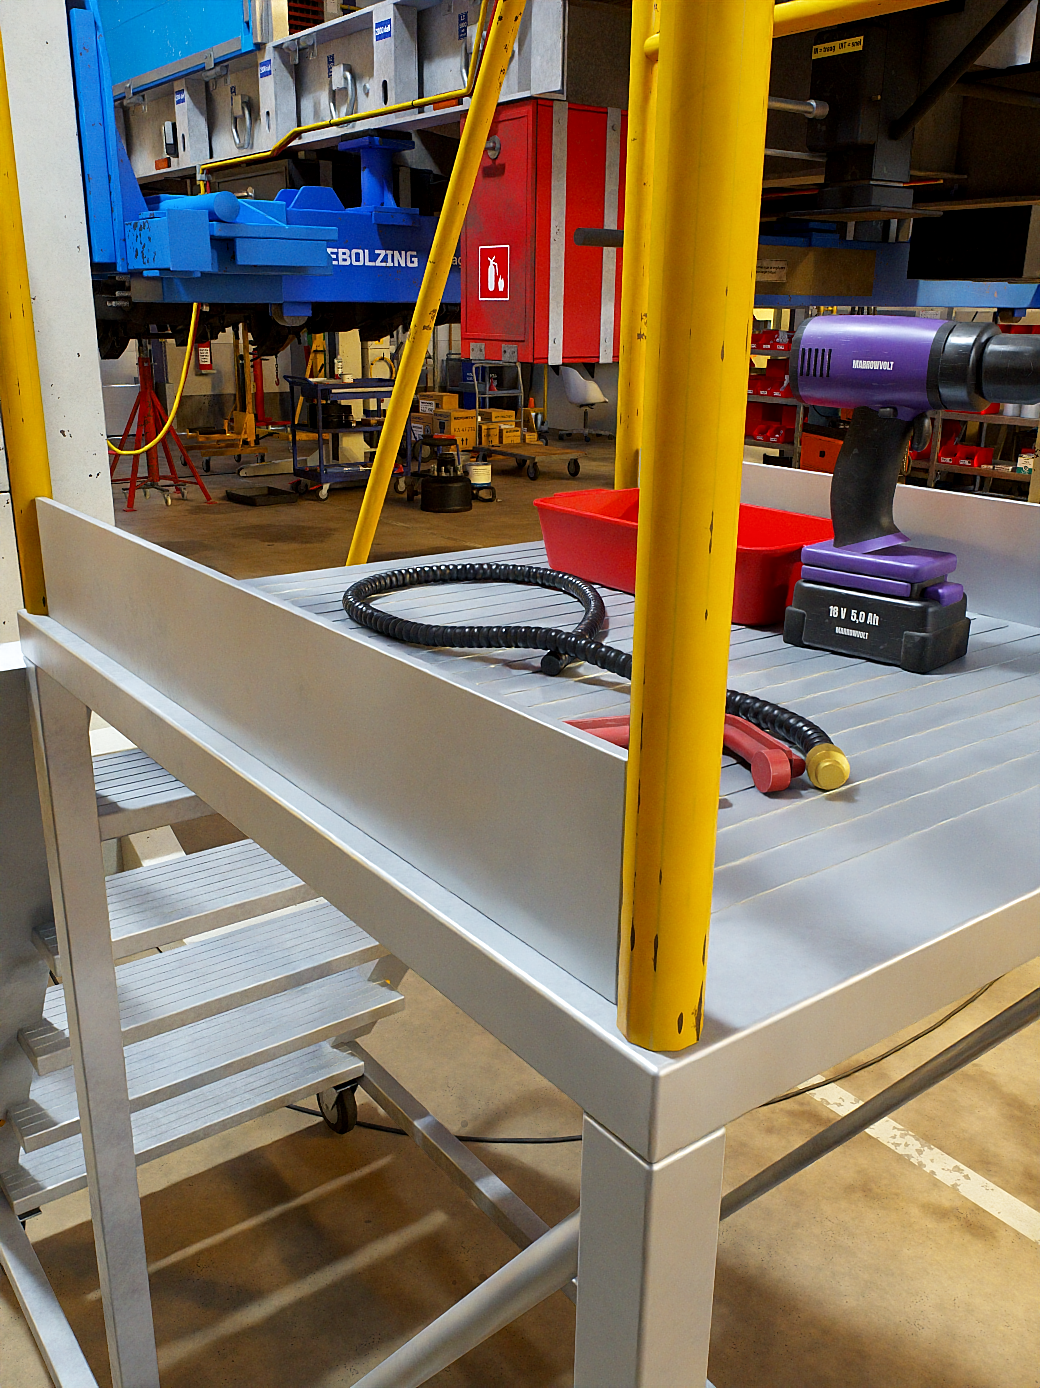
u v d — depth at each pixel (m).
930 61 2.590
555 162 2.624
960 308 8.641
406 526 8.716
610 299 2.811
